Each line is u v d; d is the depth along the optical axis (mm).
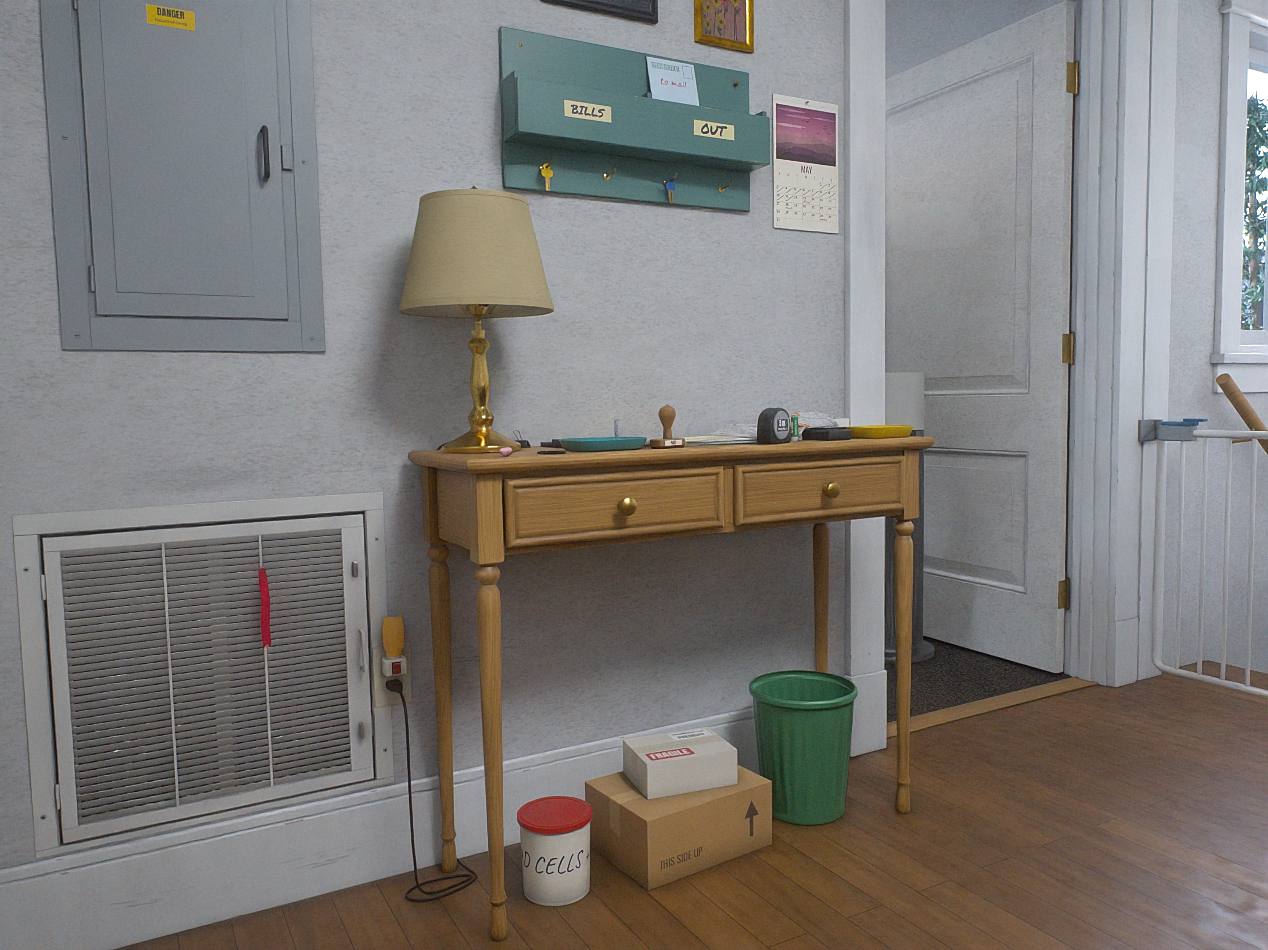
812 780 1928
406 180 1719
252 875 1640
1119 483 2766
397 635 1714
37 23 1433
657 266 1987
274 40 1588
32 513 1466
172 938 1570
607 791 1816
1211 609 3078
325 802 1701
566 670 1937
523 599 1881
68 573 1487
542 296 1599
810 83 2156
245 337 1597
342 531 1690
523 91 1728
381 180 1697
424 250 1554
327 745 1705
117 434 1516
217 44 1545
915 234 3345
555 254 1871
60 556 1485
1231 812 1964
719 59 2032
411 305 1553
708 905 1641
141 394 1530
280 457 1640
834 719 1918
